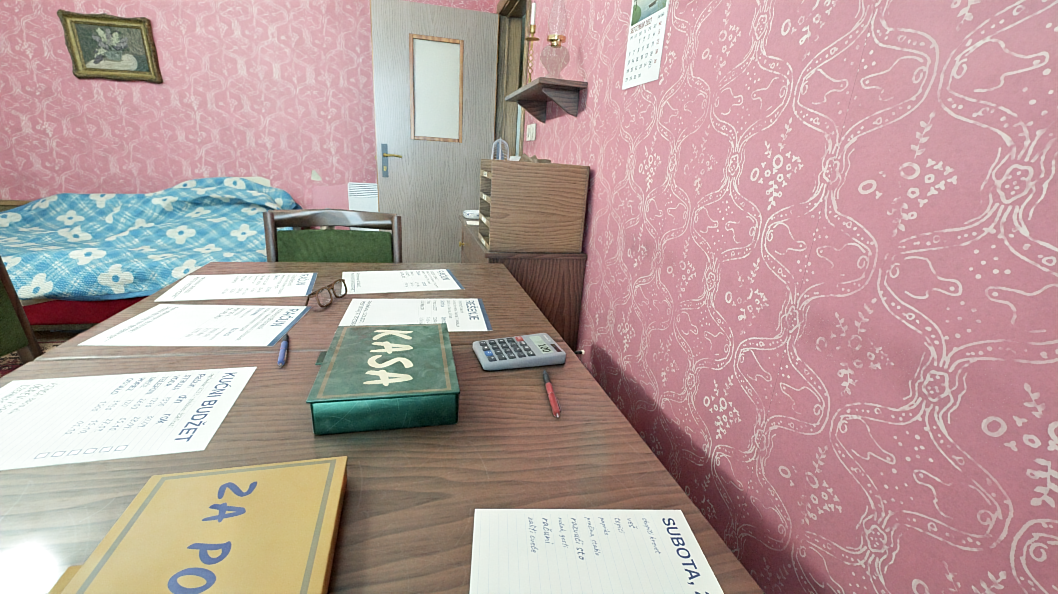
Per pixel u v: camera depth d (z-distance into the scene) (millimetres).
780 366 764
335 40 3204
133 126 3092
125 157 3137
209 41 3041
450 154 3275
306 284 1113
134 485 445
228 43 3068
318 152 3403
